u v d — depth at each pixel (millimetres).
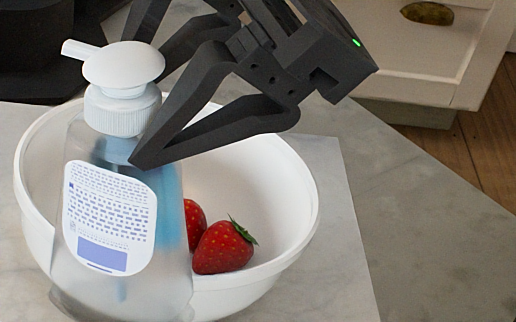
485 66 2457
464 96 2500
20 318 816
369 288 911
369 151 1264
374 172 1241
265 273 781
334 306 889
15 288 835
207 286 764
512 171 2603
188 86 594
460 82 2476
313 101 1307
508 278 1165
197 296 777
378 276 1130
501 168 2602
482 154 2624
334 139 1034
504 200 2524
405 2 2351
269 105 614
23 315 819
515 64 2917
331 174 999
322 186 986
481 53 2435
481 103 2765
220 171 907
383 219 1190
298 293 891
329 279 909
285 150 873
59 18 1215
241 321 859
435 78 2471
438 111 2624
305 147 1018
